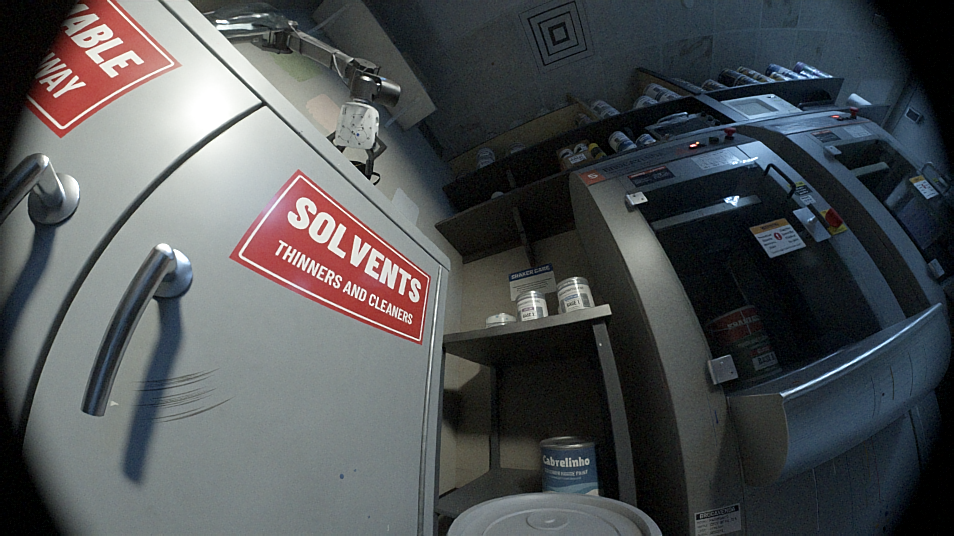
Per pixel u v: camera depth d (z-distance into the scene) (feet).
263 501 0.334
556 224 4.449
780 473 0.318
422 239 1.457
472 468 2.973
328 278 0.780
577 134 3.994
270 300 0.561
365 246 0.995
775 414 0.427
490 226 4.546
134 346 0.194
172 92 0.242
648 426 1.459
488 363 3.332
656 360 1.178
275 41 0.926
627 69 4.187
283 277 0.615
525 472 2.433
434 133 5.784
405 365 1.043
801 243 0.735
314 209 0.770
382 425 0.813
